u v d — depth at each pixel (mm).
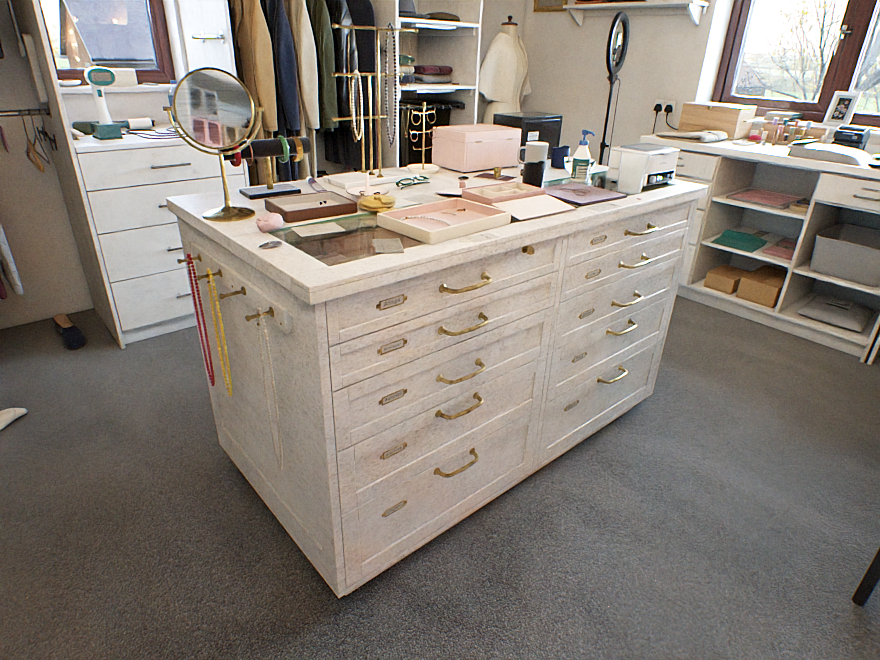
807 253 2874
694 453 2017
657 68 3574
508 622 1393
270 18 2587
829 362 2667
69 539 1581
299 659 1291
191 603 1412
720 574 1541
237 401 1580
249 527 1645
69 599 1409
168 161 2422
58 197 2687
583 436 1939
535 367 1564
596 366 1811
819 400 2360
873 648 1350
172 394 2259
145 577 1477
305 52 2684
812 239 2842
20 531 1600
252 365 1385
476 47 3324
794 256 2772
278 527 1648
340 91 2894
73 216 2613
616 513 1740
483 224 1278
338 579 1322
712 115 3152
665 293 1962
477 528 1669
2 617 1357
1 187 2527
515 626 1384
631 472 1915
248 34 2549
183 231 1497
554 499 1788
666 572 1543
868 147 2844
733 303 3132
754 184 3299
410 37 3648
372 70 2921
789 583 1518
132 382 2330
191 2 2594
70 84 2567
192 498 1743
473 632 1366
